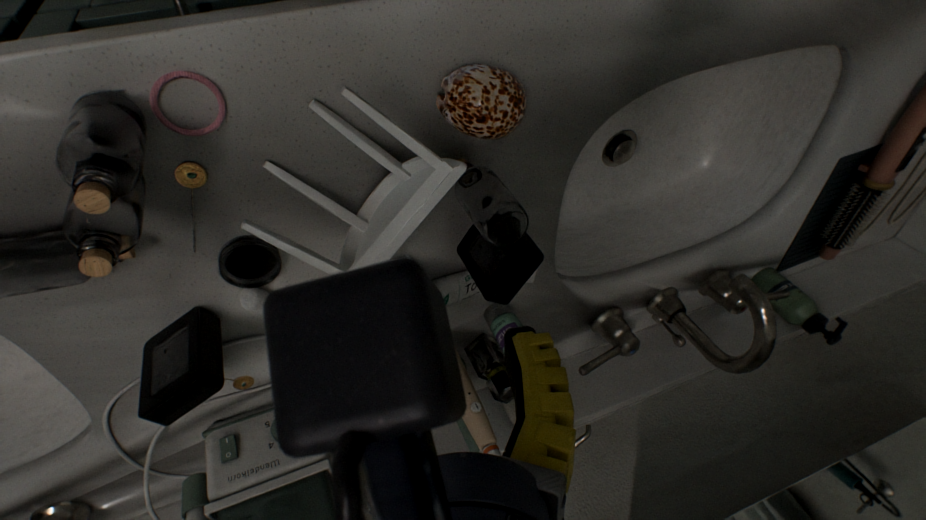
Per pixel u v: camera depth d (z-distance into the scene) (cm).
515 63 40.0
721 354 66.5
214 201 38.2
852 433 68.6
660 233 77.1
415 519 8.3
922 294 86.1
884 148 66.7
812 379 74.9
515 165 47.1
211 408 53.8
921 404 71.3
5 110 29.5
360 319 6.6
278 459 51.1
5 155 31.1
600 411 70.2
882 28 53.7
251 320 47.6
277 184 39.2
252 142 36.3
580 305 68.1
